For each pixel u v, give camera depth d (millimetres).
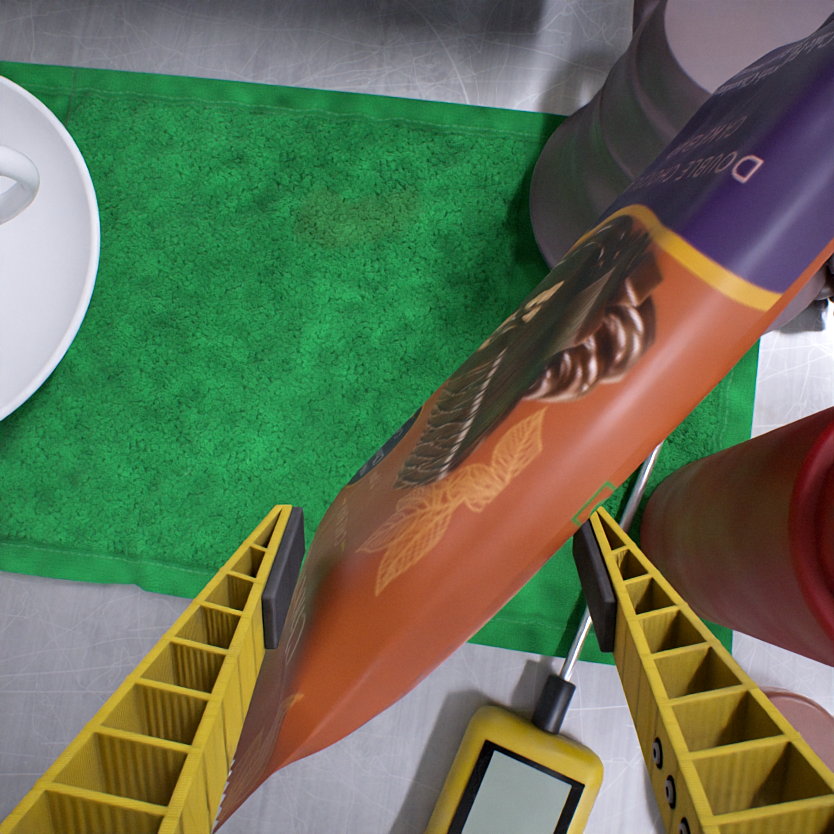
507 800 289
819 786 100
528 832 287
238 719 123
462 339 328
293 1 359
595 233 183
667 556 263
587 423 141
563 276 178
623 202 184
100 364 339
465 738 298
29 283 335
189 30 361
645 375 140
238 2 361
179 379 335
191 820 100
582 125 295
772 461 175
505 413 145
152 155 350
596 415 140
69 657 327
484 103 346
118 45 363
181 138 350
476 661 315
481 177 337
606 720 309
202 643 126
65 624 329
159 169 349
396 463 178
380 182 340
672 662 123
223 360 335
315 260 338
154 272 342
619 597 136
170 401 334
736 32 241
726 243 138
